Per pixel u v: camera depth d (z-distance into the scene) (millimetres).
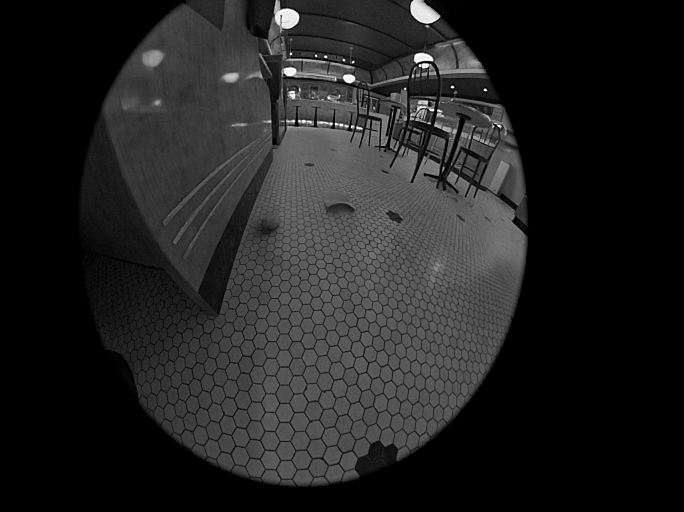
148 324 190
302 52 4199
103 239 162
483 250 392
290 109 4561
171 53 82
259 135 621
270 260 380
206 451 68
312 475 65
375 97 6397
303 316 273
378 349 214
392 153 1995
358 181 838
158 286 268
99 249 182
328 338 239
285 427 123
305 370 195
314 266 372
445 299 267
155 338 176
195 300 205
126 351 123
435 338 202
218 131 254
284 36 2931
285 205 590
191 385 141
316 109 4272
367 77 5521
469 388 93
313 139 2113
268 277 340
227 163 313
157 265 216
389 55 3103
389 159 1538
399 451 70
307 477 63
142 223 102
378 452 79
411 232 488
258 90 520
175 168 146
